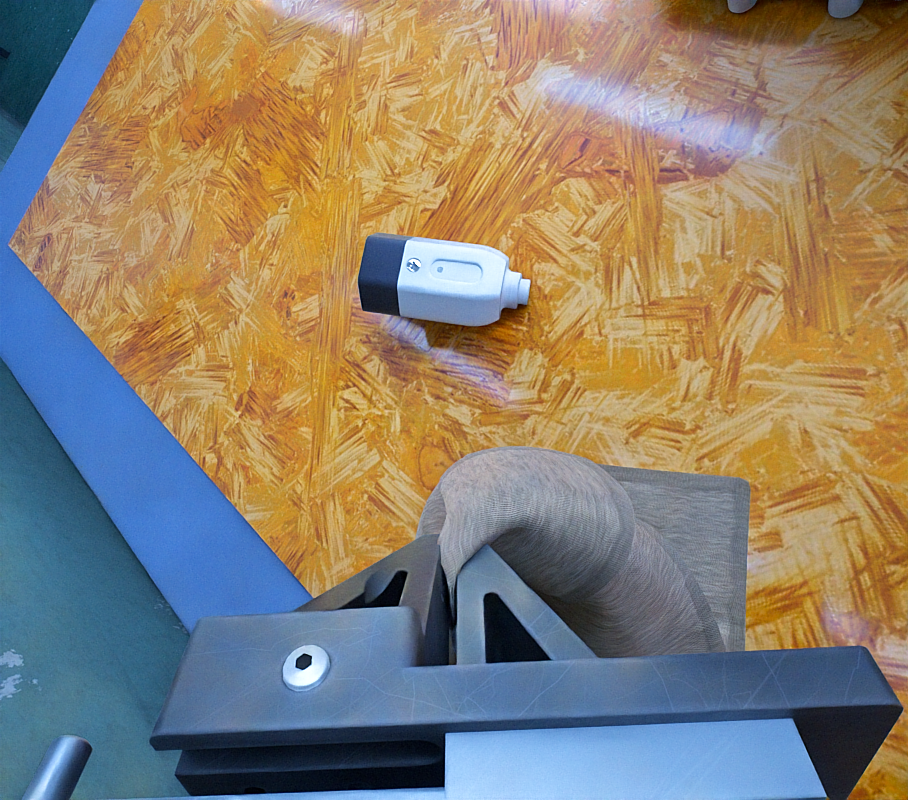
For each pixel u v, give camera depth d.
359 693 0.074
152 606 0.420
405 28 0.325
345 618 0.083
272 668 0.078
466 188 0.282
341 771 0.078
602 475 0.155
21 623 0.345
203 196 0.377
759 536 0.195
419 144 0.302
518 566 0.138
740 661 0.073
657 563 0.168
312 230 0.324
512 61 0.286
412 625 0.082
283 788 0.080
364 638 0.080
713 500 0.203
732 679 0.072
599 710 0.070
